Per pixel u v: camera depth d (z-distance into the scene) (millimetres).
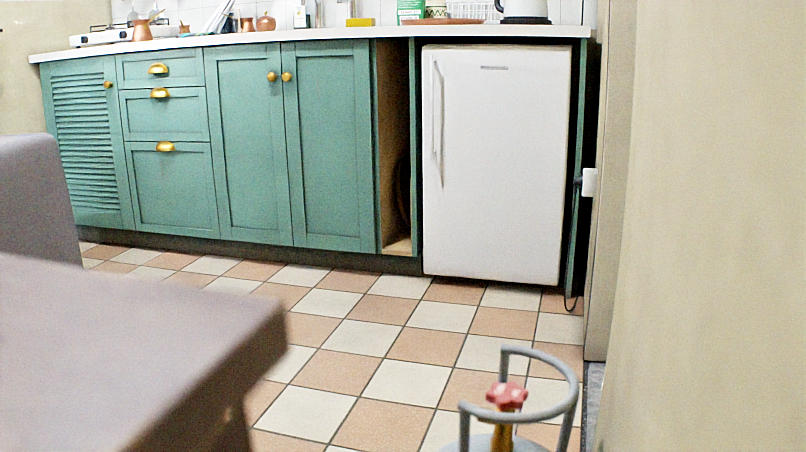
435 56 1867
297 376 1552
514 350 781
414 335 1766
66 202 1068
